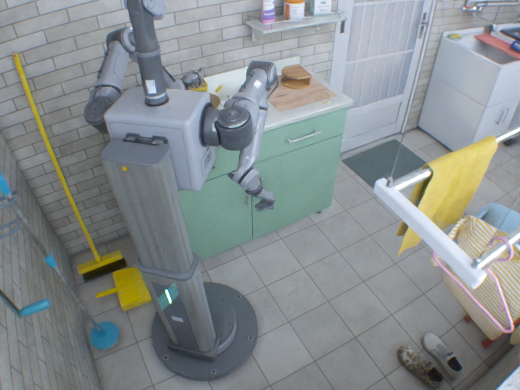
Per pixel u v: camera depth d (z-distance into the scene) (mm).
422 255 2151
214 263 2136
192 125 911
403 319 1851
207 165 1075
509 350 1671
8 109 1457
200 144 991
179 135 918
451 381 1588
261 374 1665
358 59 2329
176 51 1706
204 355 1584
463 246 929
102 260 2007
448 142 2868
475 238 877
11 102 1446
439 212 998
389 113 2859
